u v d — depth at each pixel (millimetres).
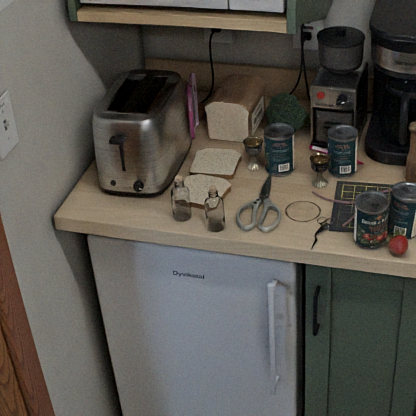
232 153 2046
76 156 2013
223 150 2059
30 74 1748
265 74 2244
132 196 1954
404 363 1905
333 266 1768
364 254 1739
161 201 1931
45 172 1872
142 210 1909
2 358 1810
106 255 1986
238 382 2112
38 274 1896
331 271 1812
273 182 1963
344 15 2103
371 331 1885
